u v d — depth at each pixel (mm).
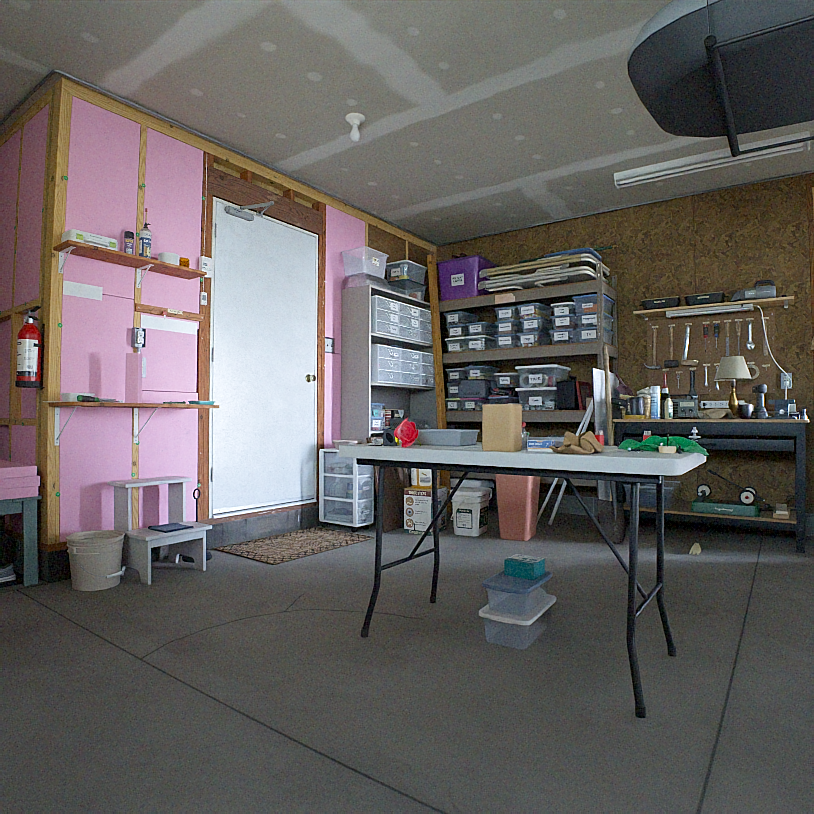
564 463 1584
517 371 5134
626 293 4558
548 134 3380
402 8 2302
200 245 3419
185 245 3332
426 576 2903
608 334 4427
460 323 5051
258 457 3784
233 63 2671
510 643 2022
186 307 3339
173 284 3267
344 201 4433
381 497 2109
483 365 4943
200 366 3416
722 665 1794
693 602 2438
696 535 3854
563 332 4420
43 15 2265
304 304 4151
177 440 3283
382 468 2118
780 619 2193
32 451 2808
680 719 1469
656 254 4418
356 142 3502
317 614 2326
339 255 4475
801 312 3818
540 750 1346
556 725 1459
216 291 3514
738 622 2178
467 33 2461
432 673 1781
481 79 2818
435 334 4949
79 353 2819
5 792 1132
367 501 4070
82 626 2126
